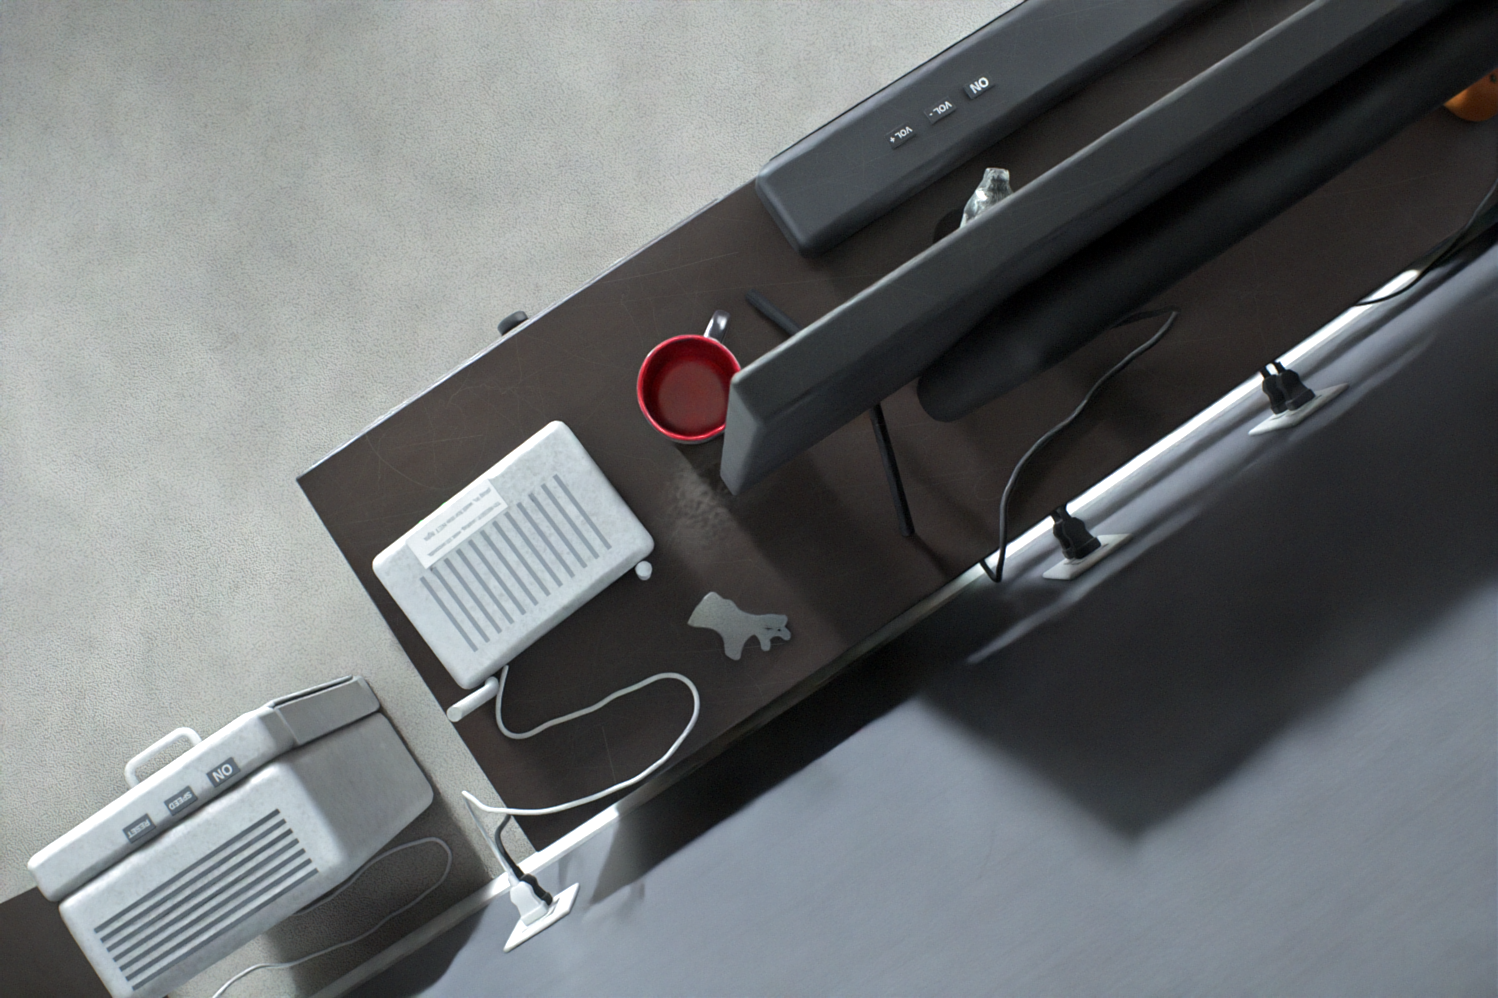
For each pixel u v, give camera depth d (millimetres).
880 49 1875
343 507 1280
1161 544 1229
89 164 1849
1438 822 449
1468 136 1315
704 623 1279
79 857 1361
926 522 1290
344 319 1848
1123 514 1529
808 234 1238
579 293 1292
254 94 1857
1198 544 1128
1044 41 1248
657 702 1279
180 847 1364
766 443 697
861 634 1285
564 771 1275
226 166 1853
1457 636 588
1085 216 589
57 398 1836
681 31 1871
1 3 1856
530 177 1859
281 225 1851
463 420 1286
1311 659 689
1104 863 612
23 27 1855
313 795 1387
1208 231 838
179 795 1364
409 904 1815
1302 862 489
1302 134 842
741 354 1293
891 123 1243
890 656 1631
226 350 1843
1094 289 834
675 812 1522
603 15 1870
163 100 1855
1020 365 849
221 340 1843
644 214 1860
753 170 1865
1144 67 1310
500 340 1308
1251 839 536
